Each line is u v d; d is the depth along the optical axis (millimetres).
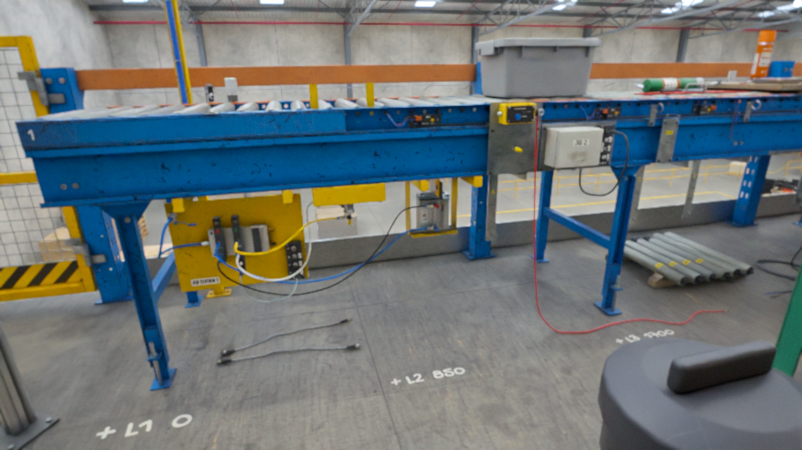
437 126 1413
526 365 1489
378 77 1990
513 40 1496
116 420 1272
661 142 1599
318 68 1916
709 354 182
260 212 1450
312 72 1915
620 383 196
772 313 1773
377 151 1394
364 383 1415
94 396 1370
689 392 182
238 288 2062
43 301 1964
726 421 167
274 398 1354
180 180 1277
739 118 1674
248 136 1258
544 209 2200
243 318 1806
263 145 1279
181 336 1685
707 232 2672
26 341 1663
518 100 1539
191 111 1328
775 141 1790
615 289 1748
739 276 2097
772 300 1873
